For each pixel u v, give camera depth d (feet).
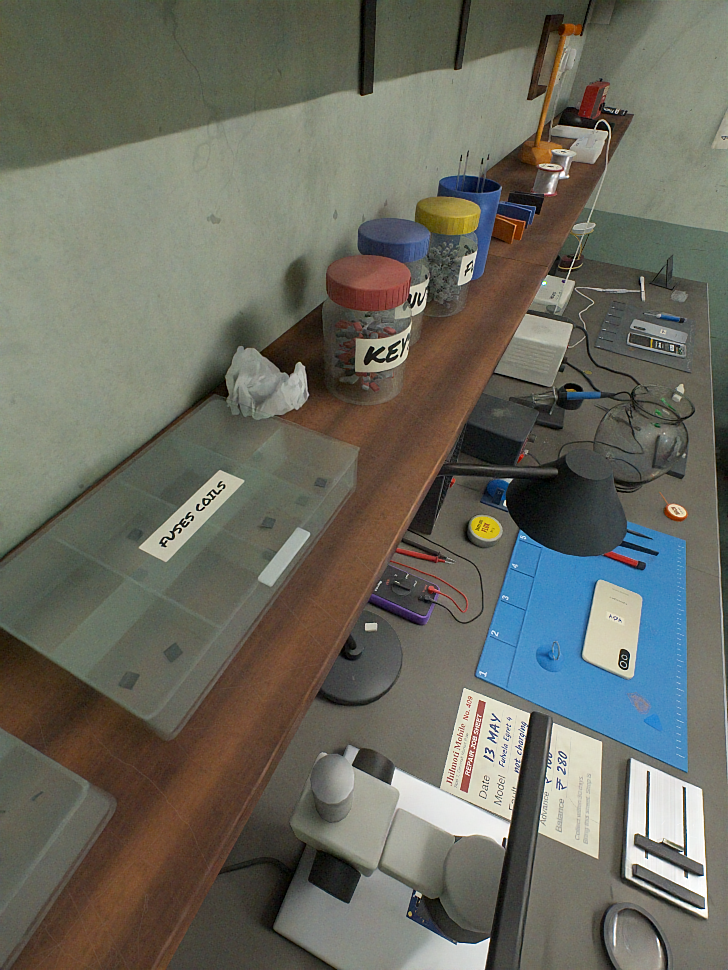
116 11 0.828
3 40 0.704
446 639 2.489
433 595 2.556
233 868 1.800
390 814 1.271
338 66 1.432
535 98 3.852
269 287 1.504
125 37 0.856
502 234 2.329
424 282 1.456
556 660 2.395
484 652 2.428
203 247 1.197
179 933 0.616
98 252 0.951
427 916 1.692
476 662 2.409
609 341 4.706
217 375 1.423
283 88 1.257
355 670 2.286
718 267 5.671
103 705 0.786
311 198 1.542
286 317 1.653
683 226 5.567
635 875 1.797
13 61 0.723
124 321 1.063
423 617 2.472
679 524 3.095
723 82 4.703
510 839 0.956
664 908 1.779
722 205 5.297
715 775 2.093
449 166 2.597
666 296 5.498
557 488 1.370
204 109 1.059
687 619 2.619
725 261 5.605
